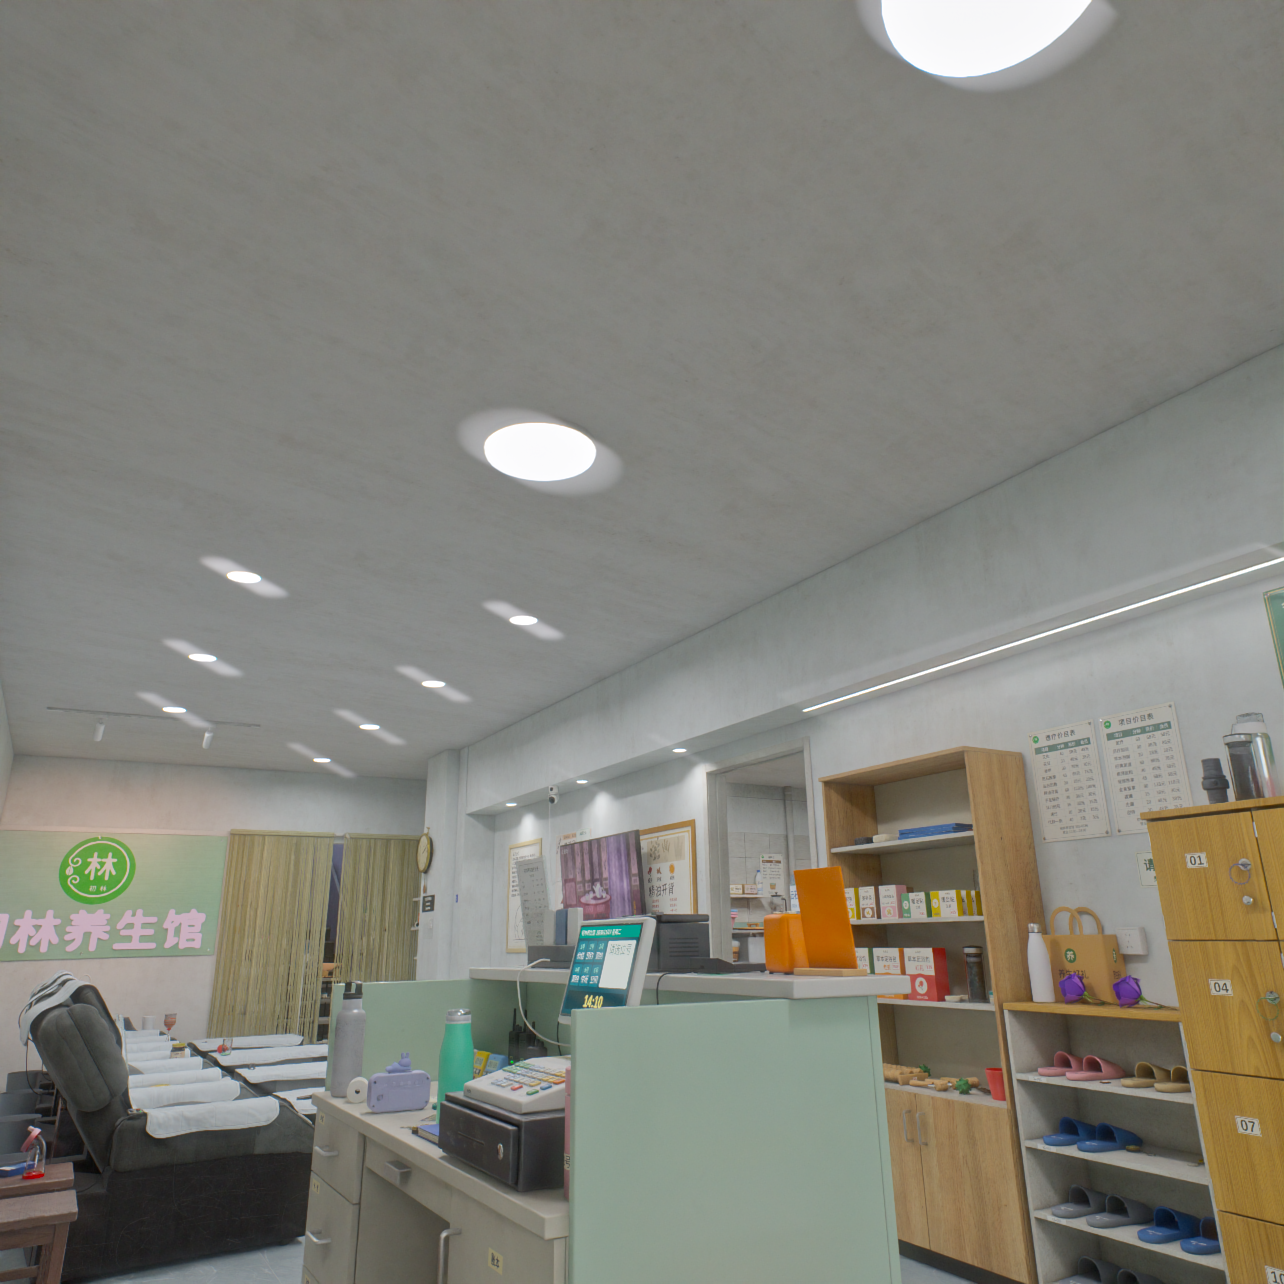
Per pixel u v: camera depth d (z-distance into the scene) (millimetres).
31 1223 2732
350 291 2627
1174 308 2760
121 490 3744
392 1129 2015
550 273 2565
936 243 2481
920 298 2691
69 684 6433
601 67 1972
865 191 2305
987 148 2191
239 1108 3960
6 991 8177
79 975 8445
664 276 2583
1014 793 3761
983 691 4059
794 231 2429
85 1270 3584
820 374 3040
